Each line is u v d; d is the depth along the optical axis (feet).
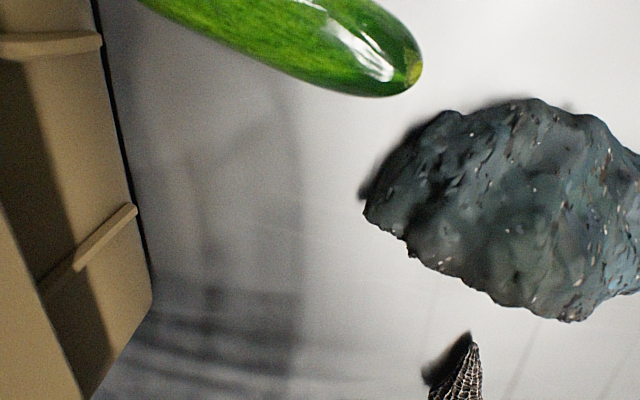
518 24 0.385
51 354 0.284
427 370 0.618
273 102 0.444
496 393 0.631
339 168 0.473
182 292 0.589
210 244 0.544
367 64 0.330
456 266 0.390
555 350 0.577
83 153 0.379
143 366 0.679
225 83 0.439
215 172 0.491
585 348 0.571
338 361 0.626
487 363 0.600
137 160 0.494
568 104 0.415
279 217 0.513
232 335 0.621
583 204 0.367
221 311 0.600
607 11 0.373
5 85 0.286
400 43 0.329
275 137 0.463
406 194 0.415
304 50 0.325
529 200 0.355
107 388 0.723
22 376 0.262
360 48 0.323
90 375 0.400
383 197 0.438
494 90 0.417
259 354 0.636
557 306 0.353
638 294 0.518
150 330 0.634
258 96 0.442
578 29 0.381
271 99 0.442
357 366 0.628
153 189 0.511
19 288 0.253
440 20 0.391
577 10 0.374
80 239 0.380
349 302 0.569
